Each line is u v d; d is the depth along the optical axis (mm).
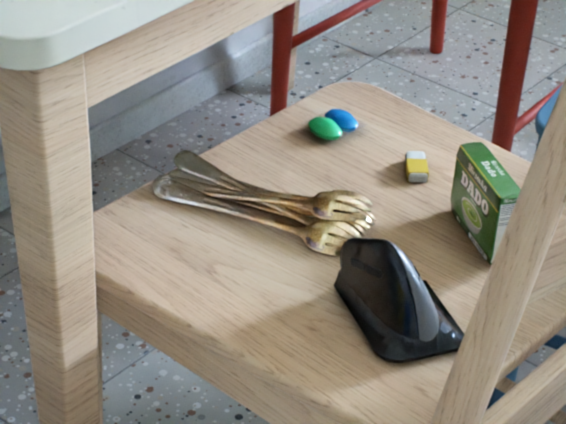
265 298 1090
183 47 1014
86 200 988
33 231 986
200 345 1084
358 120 1315
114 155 2053
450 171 1248
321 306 1084
